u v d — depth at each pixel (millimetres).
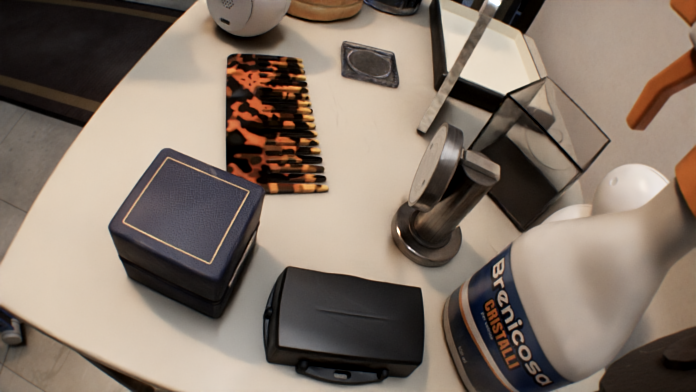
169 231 169
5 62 1236
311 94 320
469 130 348
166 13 1634
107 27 1493
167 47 314
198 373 184
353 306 202
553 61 501
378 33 404
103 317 184
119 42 1452
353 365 194
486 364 191
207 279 163
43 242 194
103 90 1286
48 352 772
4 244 876
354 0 383
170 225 170
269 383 191
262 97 302
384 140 311
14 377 694
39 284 180
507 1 1464
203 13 355
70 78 1278
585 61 418
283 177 262
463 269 262
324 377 194
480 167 208
